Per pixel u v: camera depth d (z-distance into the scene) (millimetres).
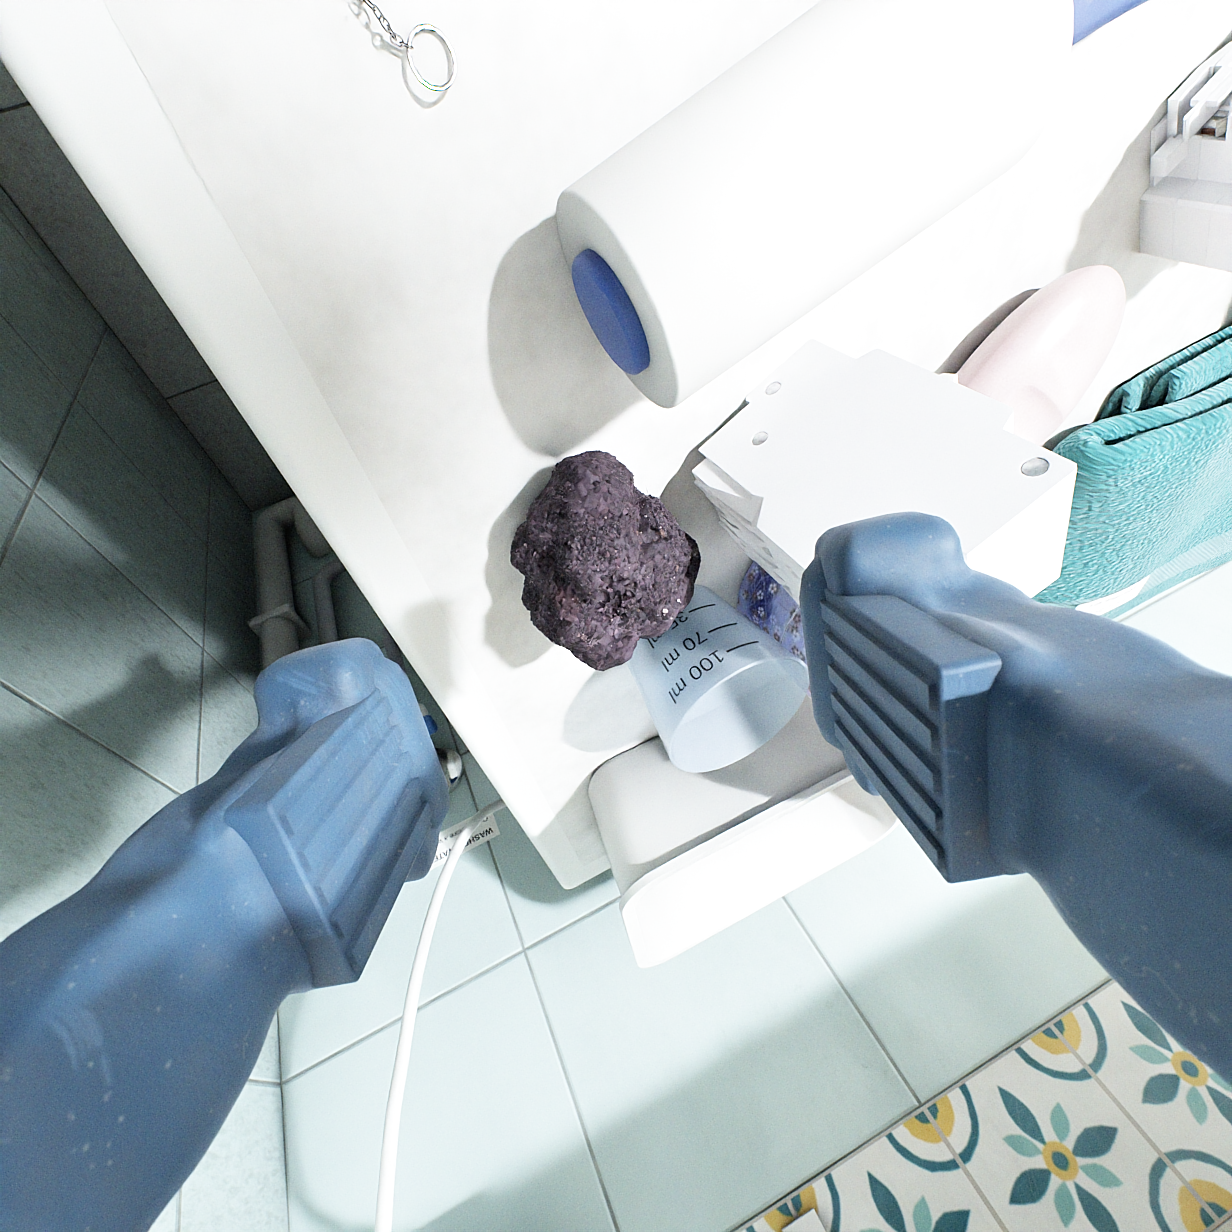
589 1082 399
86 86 102
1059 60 118
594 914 469
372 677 87
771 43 118
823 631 82
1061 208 207
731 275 119
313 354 142
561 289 155
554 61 125
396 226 132
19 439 480
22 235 644
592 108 133
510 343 159
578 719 287
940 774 56
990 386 217
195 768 508
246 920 60
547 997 437
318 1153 402
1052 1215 322
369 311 141
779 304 129
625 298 126
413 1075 421
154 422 762
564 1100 396
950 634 58
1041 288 228
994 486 144
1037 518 143
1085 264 229
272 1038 447
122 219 115
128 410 703
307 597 804
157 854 59
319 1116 416
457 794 562
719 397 199
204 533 755
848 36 112
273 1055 440
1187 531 331
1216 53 189
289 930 64
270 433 150
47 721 378
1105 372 282
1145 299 258
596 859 405
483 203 136
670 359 127
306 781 66
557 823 349
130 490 619
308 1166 398
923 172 122
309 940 65
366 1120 409
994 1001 387
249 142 114
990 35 112
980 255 205
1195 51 188
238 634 716
